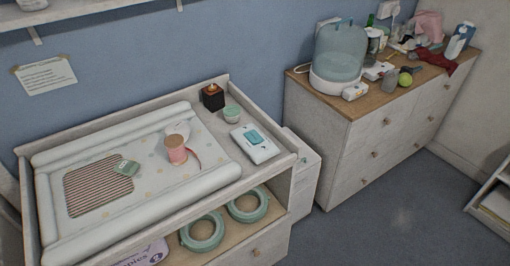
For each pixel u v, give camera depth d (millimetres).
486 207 1716
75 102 1043
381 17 1731
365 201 1927
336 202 1765
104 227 793
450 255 1650
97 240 775
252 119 1228
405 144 1896
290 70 1554
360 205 1905
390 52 1694
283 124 1809
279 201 1352
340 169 1506
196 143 1095
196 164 1018
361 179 1787
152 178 975
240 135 1091
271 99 1640
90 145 1056
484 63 1729
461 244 1697
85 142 1048
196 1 1085
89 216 870
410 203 1910
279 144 1117
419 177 2067
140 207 841
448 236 1735
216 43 1236
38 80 936
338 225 1801
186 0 1062
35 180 950
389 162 1917
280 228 1332
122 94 1127
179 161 1009
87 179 969
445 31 1846
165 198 861
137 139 1115
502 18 1574
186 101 1220
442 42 1785
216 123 1212
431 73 1520
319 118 1472
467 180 2041
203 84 1276
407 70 1495
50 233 807
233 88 1303
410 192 1974
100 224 830
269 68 1495
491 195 1765
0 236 1022
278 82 1593
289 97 1634
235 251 1201
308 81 1474
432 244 1700
